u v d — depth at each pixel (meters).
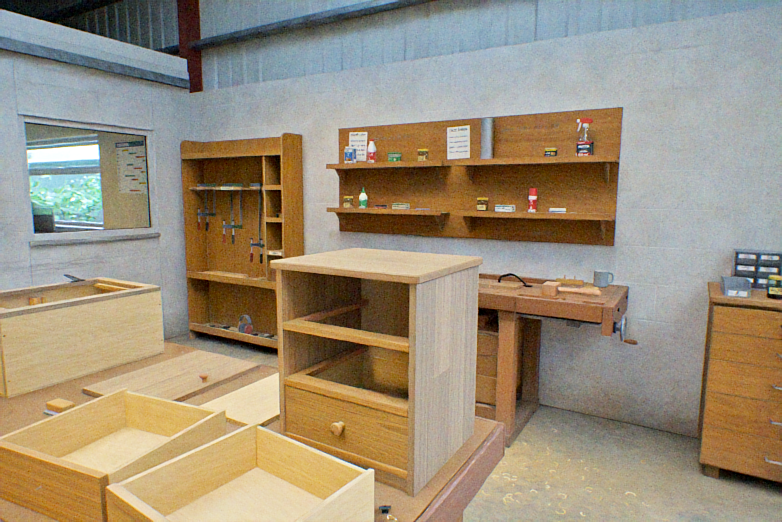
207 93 4.808
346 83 3.984
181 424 1.404
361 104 3.934
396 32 3.927
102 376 1.938
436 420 1.255
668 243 2.952
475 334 1.447
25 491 1.119
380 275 1.141
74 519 1.061
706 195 2.829
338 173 3.981
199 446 1.266
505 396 2.847
